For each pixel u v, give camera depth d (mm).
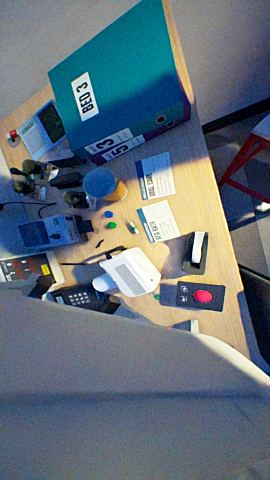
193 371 56
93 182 441
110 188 503
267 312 413
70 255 623
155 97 326
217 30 474
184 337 81
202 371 58
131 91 340
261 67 617
